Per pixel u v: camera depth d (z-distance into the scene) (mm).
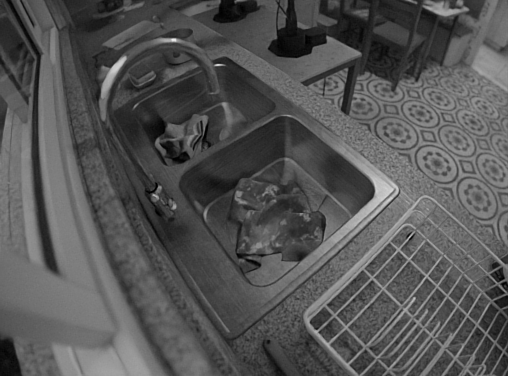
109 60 978
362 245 541
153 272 257
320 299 362
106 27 1235
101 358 170
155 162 646
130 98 806
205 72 417
